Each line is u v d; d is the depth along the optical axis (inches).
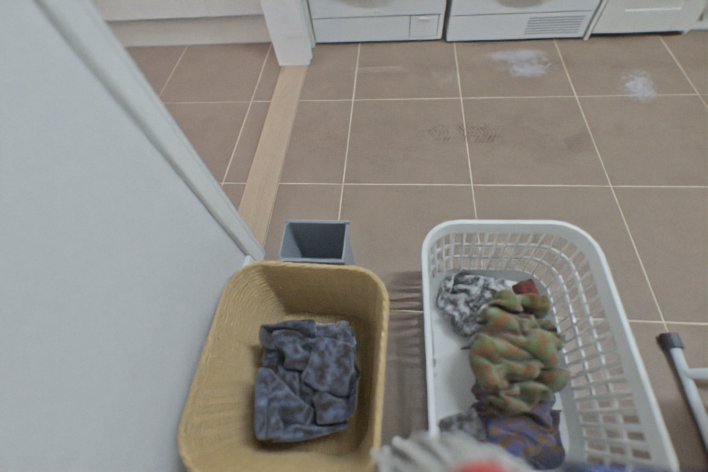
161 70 63.68
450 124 50.93
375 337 33.42
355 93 56.21
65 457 17.03
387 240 41.50
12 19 14.27
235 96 58.08
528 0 54.35
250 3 58.25
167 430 24.83
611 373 32.32
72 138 17.04
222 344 27.79
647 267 37.40
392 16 58.71
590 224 40.62
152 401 23.19
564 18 56.38
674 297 35.53
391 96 55.17
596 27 57.19
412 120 51.95
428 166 47.05
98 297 18.75
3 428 14.27
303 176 47.75
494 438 27.95
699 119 47.88
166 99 59.03
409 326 35.97
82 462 17.98
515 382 27.56
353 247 41.34
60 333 16.64
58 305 16.51
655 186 42.79
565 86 53.41
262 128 53.48
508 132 49.25
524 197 43.27
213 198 29.60
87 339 18.12
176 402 25.81
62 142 16.53
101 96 18.67
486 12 56.31
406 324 36.10
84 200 17.77
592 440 27.16
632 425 23.25
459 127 50.47
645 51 56.39
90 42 17.13
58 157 16.35
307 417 27.93
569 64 56.07
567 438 29.75
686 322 34.25
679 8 54.02
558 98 52.13
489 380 25.52
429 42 62.10
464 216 42.46
